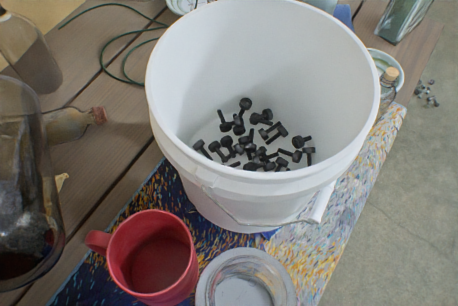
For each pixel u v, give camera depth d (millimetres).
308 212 456
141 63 573
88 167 485
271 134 504
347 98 370
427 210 1364
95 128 514
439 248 1296
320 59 391
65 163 487
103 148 499
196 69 413
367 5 641
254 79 464
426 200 1383
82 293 408
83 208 457
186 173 307
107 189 471
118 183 474
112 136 508
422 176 1432
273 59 430
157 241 433
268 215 375
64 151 496
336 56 369
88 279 415
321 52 384
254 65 443
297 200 354
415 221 1343
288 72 437
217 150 477
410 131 1532
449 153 1482
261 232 437
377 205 1372
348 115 368
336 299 1212
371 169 481
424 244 1303
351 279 1243
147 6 636
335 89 391
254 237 437
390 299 1213
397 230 1327
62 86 550
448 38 1794
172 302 378
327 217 451
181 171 312
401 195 1393
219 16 374
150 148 499
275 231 443
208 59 415
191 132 489
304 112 466
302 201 373
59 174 480
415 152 1483
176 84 394
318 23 363
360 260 1274
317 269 419
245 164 450
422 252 1289
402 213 1358
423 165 1455
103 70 574
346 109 374
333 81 389
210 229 444
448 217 1352
